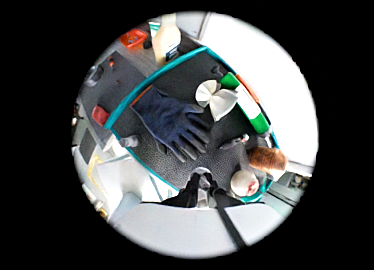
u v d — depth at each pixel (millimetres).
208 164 237
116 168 273
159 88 201
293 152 247
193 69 221
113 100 232
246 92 200
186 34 203
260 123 223
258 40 98
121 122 179
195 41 215
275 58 106
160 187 1124
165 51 182
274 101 209
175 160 216
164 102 187
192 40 212
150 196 310
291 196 484
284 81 132
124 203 217
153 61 265
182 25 155
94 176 806
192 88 222
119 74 229
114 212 151
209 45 209
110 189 256
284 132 247
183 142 198
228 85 204
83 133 748
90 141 806
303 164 204
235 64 219
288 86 131
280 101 188
